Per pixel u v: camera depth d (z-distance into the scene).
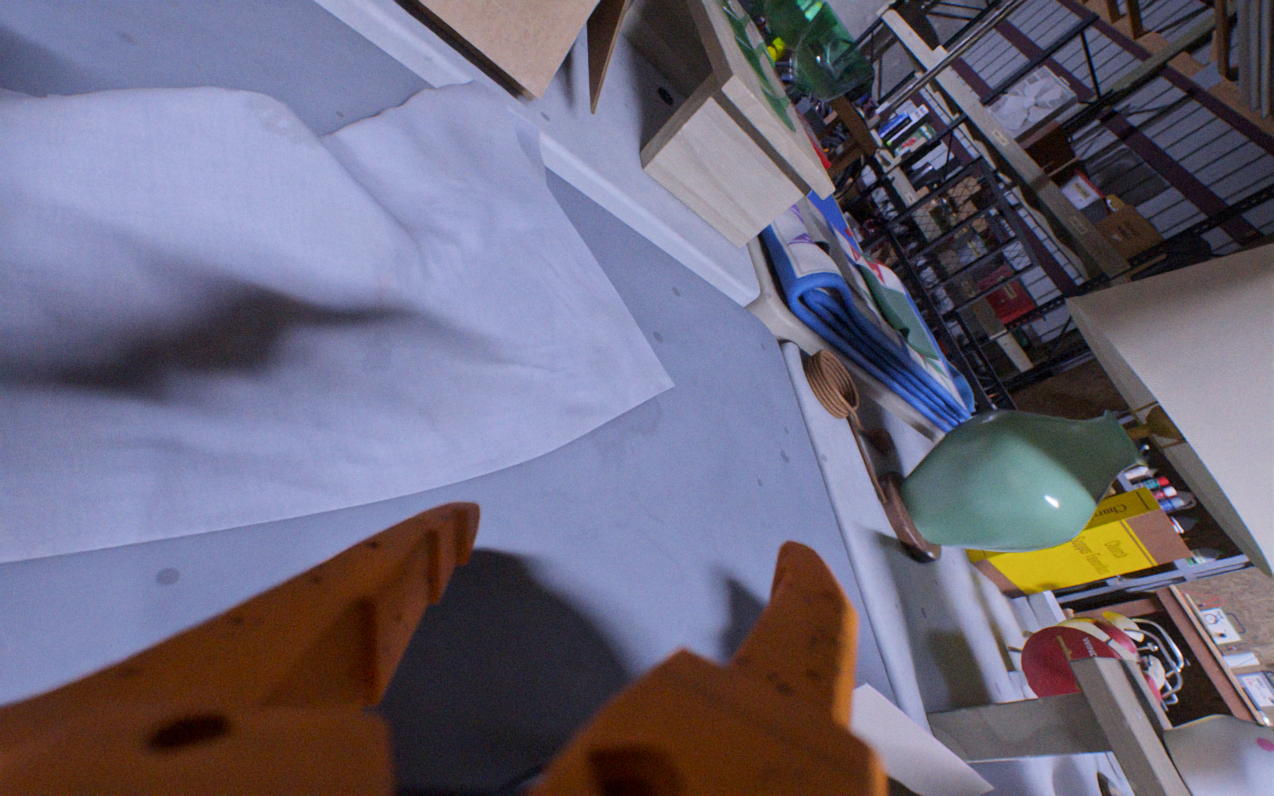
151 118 0.178
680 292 0.514
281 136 0.201
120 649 0.145
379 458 0.220
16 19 0.204
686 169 0.605
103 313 0.176
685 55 0.855
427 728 0.187
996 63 6.647
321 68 0.311
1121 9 5.727
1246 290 0.408
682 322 0.486
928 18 6.776
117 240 0.178
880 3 6.574
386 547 0.077
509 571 0.239
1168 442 0.607
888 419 0.836
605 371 0.362
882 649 0.464
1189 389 0.397
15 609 0.135
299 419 0.206
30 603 0.138
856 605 0.459
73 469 0.154
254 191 0.199
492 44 0.404
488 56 0.408
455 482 0.241
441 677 0.198
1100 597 4.218
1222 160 4.671
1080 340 4.934
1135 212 3.974
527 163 0.420
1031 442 0.526
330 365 0.221
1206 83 4.876
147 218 0.182
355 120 0.310
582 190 0.519
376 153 0.297
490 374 0.287
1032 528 0.522
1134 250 3.915
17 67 0.196
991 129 4.991
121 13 0.237
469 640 0.212
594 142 0.542
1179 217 4.769
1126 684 0.413
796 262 0.727
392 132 0.305
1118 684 0.390
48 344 0.164
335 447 0.210
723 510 0.385
